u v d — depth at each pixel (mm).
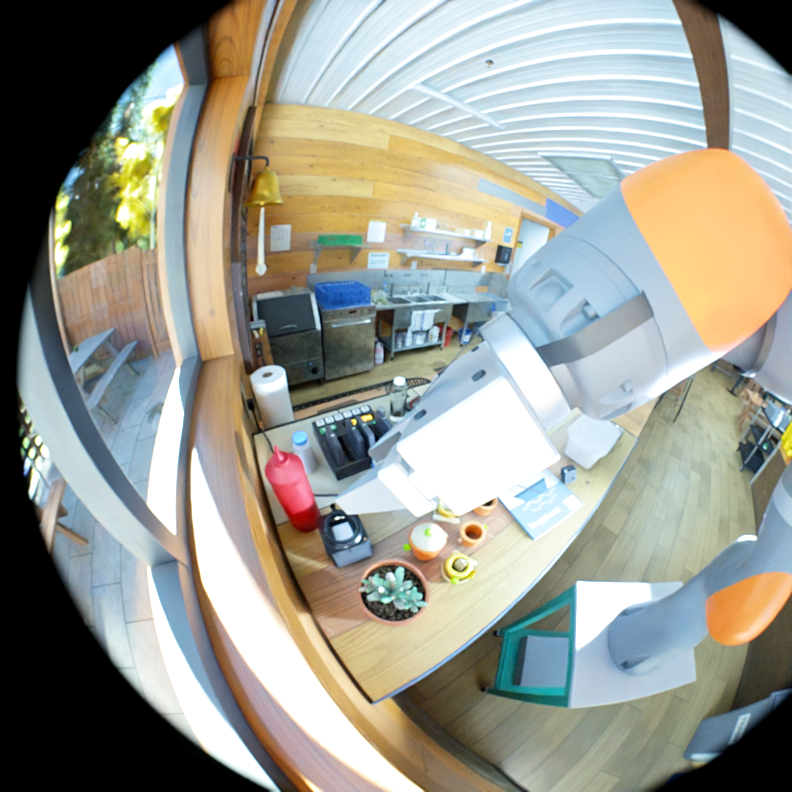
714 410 4130
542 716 572
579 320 98
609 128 1459
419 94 1501
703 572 328
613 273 88
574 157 2396
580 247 97
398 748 113
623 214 90
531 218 4460
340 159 2056
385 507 117
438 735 325
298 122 1480
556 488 715
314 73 903
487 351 146
